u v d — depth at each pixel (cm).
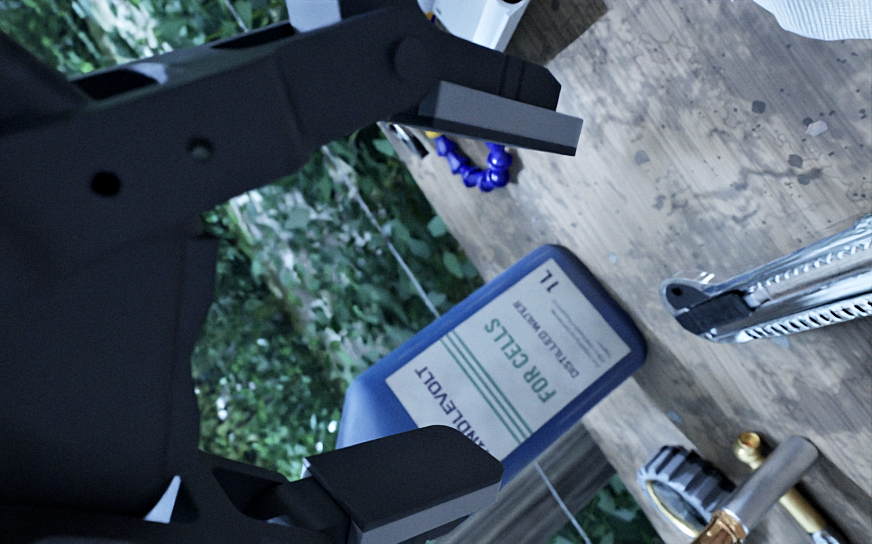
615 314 38.2
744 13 21.7
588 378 36.4
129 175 5.5
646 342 38.8
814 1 18.1
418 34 7.6
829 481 32.3
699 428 39.6
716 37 23.0
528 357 36.4
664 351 37.7
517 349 36.4
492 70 9.2
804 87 21.4
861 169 21.5
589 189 34.5
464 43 8.7
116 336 6.4
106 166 5.3
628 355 37.7
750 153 24.6
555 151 10.1
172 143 5.6
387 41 7.3
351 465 11.4
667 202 30.0
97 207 5.4
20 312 5.8
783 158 23.5
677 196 29.2
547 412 35.3
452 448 12.7
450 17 31.8
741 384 33.4
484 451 12.8
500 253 49.3
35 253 5.1
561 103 32.3
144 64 7.5
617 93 28.6
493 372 35.7
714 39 23.1
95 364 6.3
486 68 9.1
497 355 36.1
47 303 5.9
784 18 18.9
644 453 48.5
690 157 27.2
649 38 25.4
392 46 7.4
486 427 34.5
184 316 6.9
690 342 35.0
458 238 55.1
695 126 26.0
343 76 7.1
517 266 39.5
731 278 27.1
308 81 6.8
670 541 54.5
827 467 31.8
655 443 45.9
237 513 8.6
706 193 27.6
